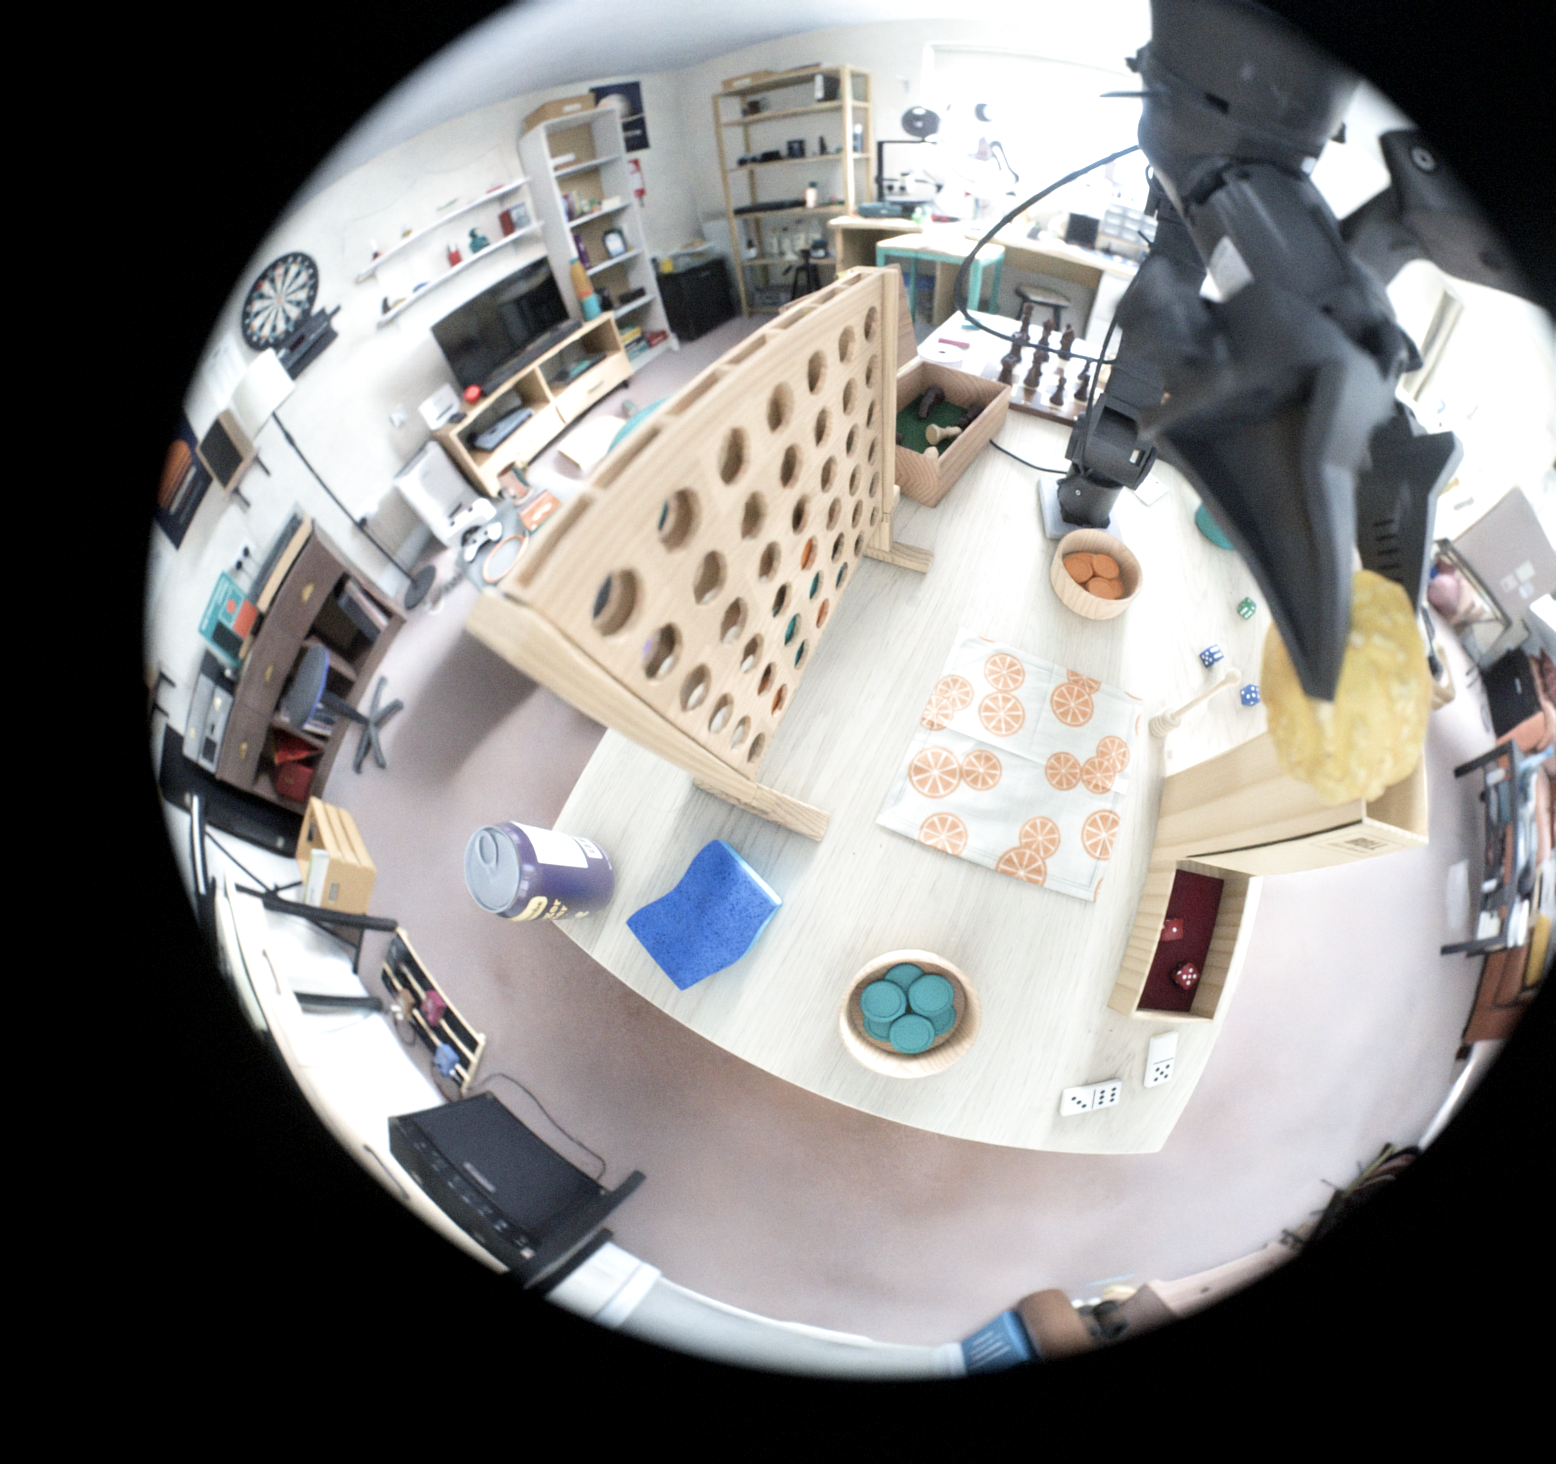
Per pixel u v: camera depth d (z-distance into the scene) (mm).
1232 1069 557
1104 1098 178
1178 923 236
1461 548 844
